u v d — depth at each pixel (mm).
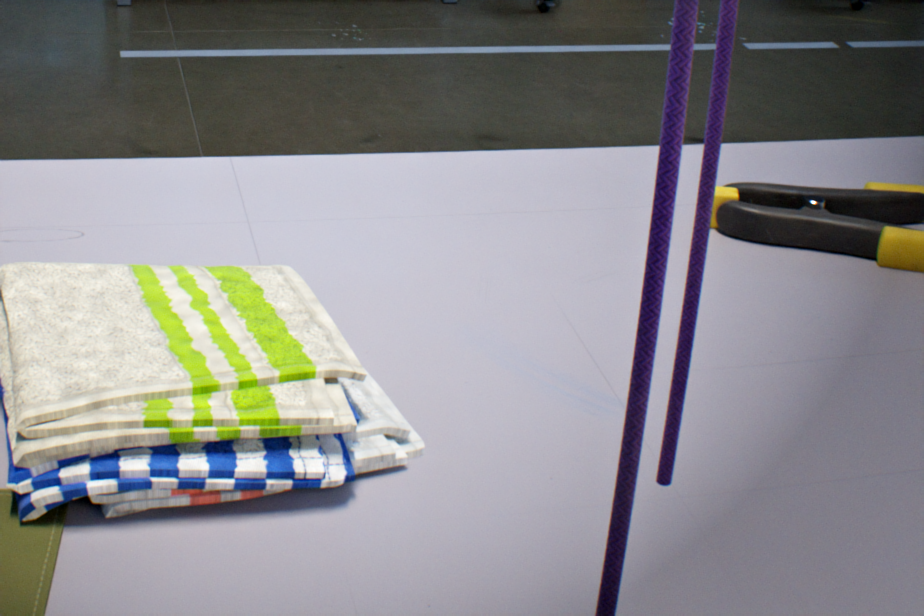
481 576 616
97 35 4302
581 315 841
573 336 817
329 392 680
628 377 776
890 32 4567
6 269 748
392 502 667
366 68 4102
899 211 956
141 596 598
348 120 3728
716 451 708
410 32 4417
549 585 610
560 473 691
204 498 655
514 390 762
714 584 609
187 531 642
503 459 702
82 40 4256
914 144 1101
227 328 717
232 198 982
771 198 960
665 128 265
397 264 898
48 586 597
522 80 4046
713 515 657
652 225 271
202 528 644
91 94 3846
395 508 663
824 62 4265
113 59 4109
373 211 969
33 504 632
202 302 741
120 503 647
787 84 4072
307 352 697
